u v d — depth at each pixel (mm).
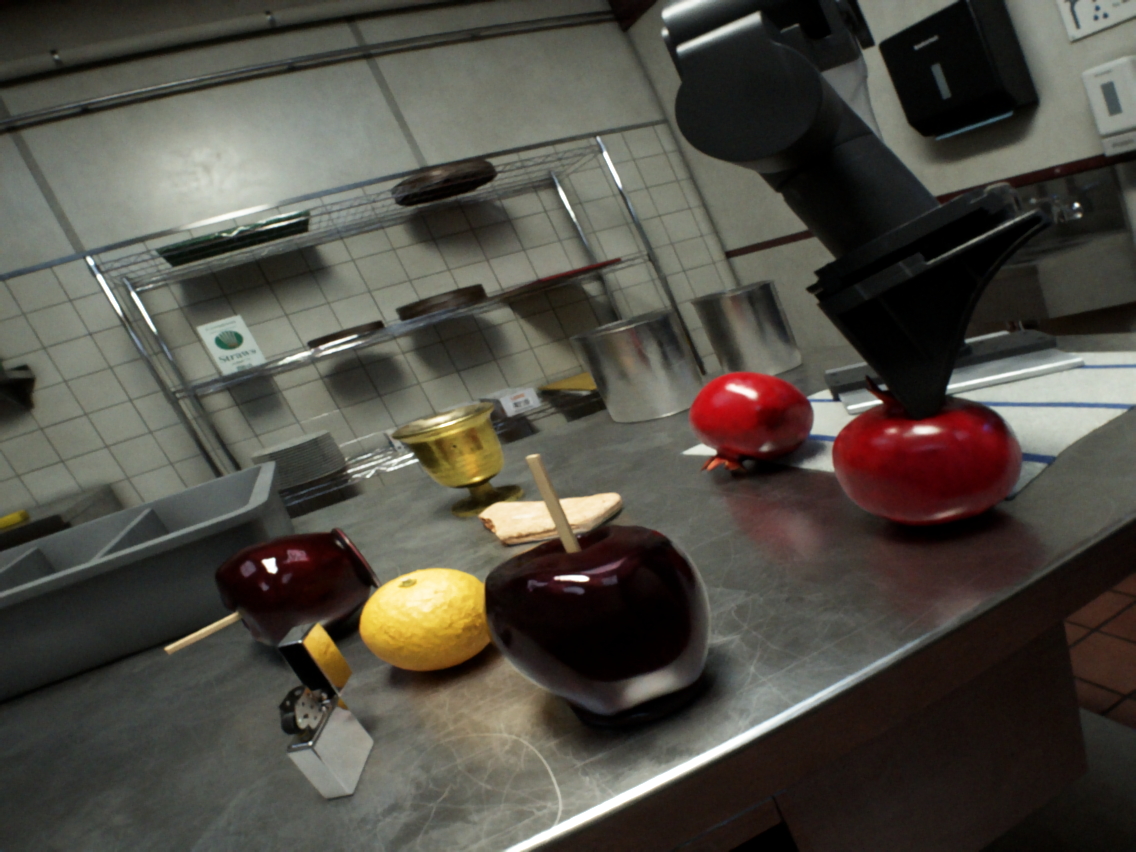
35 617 467
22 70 1969
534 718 285
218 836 256
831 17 289
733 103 258
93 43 2020
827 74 496
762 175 337
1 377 1937
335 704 285
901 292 304
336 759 264
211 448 2390
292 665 289
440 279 2585
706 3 302
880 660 255
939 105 1641
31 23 2010
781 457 513
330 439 2233
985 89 1517
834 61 315
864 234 311
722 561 384
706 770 229
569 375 2806
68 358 2198
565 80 2640
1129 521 296
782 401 483
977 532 327
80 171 2131
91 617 482
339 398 2519
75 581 462
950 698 297
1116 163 1473
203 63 2206
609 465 660
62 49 1994
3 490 2176
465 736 285
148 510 704
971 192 287
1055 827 677
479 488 638
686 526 452
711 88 259
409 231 2523
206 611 513
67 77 2073
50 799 316
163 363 2302
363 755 284
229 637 485
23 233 2100
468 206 2583
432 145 2507
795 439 496
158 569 492
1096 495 324
